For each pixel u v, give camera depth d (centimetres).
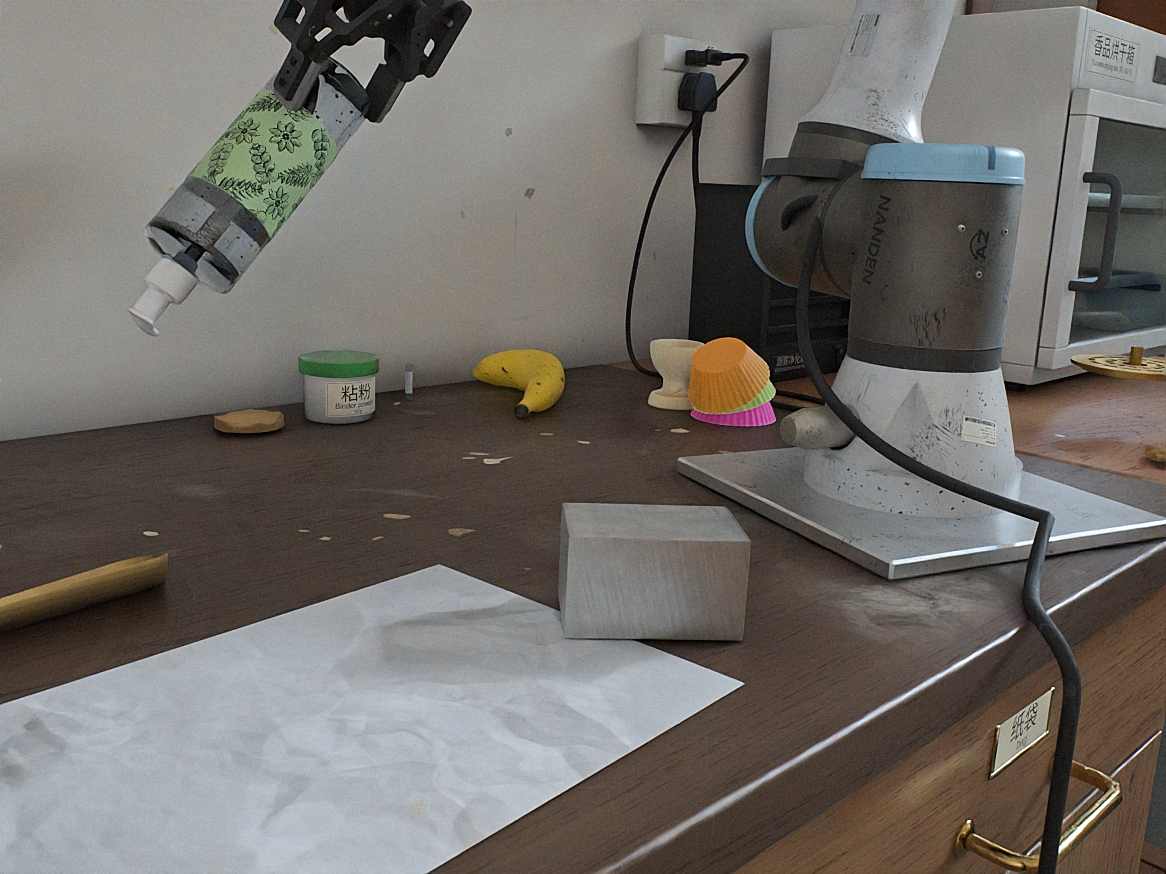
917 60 70.2
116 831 31.1
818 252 68.1
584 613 44.8
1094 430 90.4
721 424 86.3
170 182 78.3
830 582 53.1
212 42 78.6
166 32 76.2
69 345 75.5
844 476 62.5
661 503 64.9
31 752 35.0
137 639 43.7
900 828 48.1
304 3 65.4
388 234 92.1
